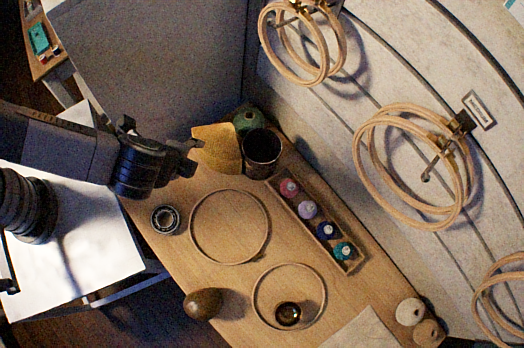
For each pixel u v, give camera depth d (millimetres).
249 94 795
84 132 249
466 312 458
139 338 1234
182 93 630
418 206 393
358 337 598
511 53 174
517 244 273
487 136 259
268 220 687
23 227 565
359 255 661
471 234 361
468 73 239
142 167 285
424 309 571
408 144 394
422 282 604
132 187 287
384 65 343
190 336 1270
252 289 629
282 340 590
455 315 534
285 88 590
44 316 736
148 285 1220
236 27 556
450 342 1298
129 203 671
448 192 372
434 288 568
